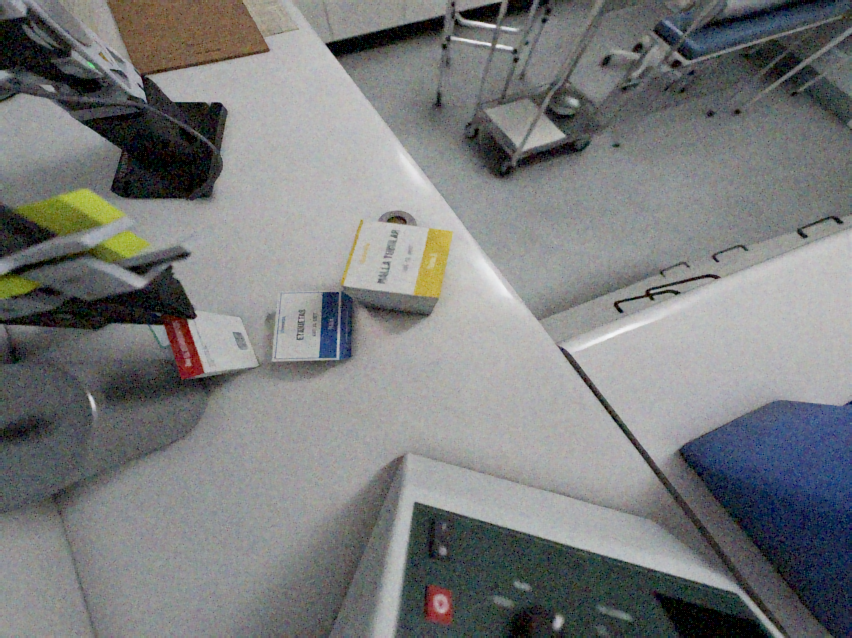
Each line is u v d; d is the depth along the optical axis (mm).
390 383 280
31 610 204
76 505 248
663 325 302
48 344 283
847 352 298
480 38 1661
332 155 350
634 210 1374
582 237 1329
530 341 294
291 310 252
